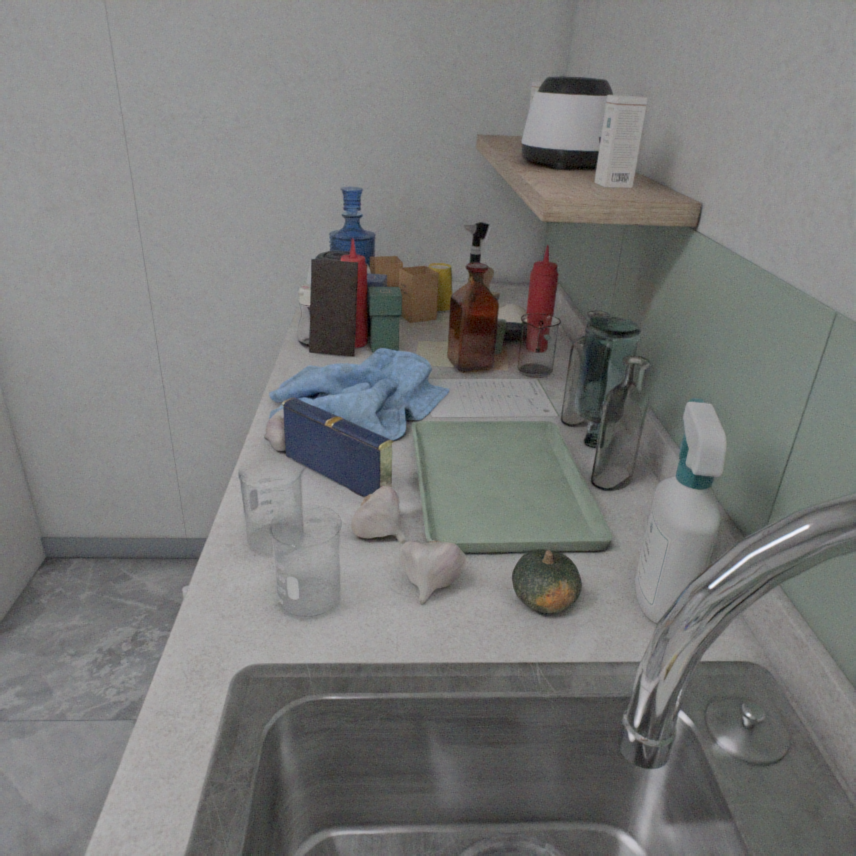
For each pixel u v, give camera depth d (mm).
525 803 688
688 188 922
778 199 707
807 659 619
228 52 1542
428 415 1119
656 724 325
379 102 1602
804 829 527
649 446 1001
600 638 698
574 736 654
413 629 699
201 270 1766
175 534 2145
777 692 641
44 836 1396
